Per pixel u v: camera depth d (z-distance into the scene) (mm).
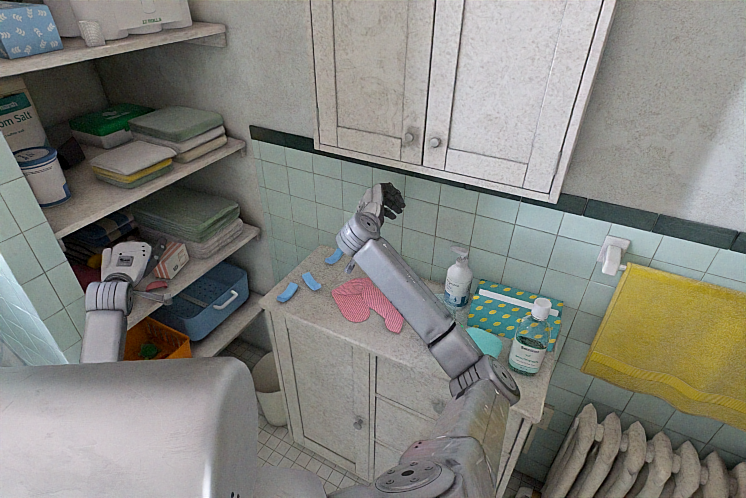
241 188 1628
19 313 1066
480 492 507
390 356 1118
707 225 938
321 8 929
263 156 1477
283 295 1281
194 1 1286
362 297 1280
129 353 1643
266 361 1848
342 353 1246
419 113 947
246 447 271
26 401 223
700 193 920
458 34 825
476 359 885
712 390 1036
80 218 1056
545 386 1043
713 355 991
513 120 866
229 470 232
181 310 1798
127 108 1522
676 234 977
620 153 953
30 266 946
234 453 243
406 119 970
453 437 581
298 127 1346
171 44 1419
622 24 835
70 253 1541
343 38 947
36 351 1192
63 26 1069
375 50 927
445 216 1251
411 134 965
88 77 1655
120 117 1444
